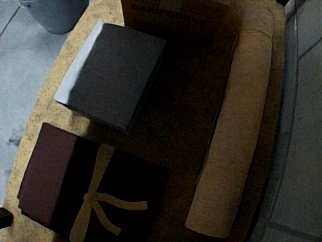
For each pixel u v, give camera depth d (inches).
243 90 17.74
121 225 17.51
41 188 17.82
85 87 16.65
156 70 19.69
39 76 28.87
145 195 18.06
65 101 16.37
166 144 19.70
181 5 16.68
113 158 18.43
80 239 16.55
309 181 13.79
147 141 19.69
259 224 18.73
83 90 16.60
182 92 20.74
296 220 13.46
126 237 17.29
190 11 17.19
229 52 21.89
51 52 29.73
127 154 18.55
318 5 16.68
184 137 19.88
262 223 18.26
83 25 22.04
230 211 15.74
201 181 17.29
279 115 22.83
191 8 16.78
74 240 16.56
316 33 17.09
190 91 20.79
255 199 18.90
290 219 14.29
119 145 19.53
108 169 18.36
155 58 17.34
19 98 28.09
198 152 19.65
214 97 20.76
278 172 19.16
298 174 15.67
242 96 17.62
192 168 19.34
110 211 17.71
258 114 17.55
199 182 17.55
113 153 18.46
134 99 16.58
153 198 17.94
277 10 23.86
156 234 18.03
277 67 21.86
